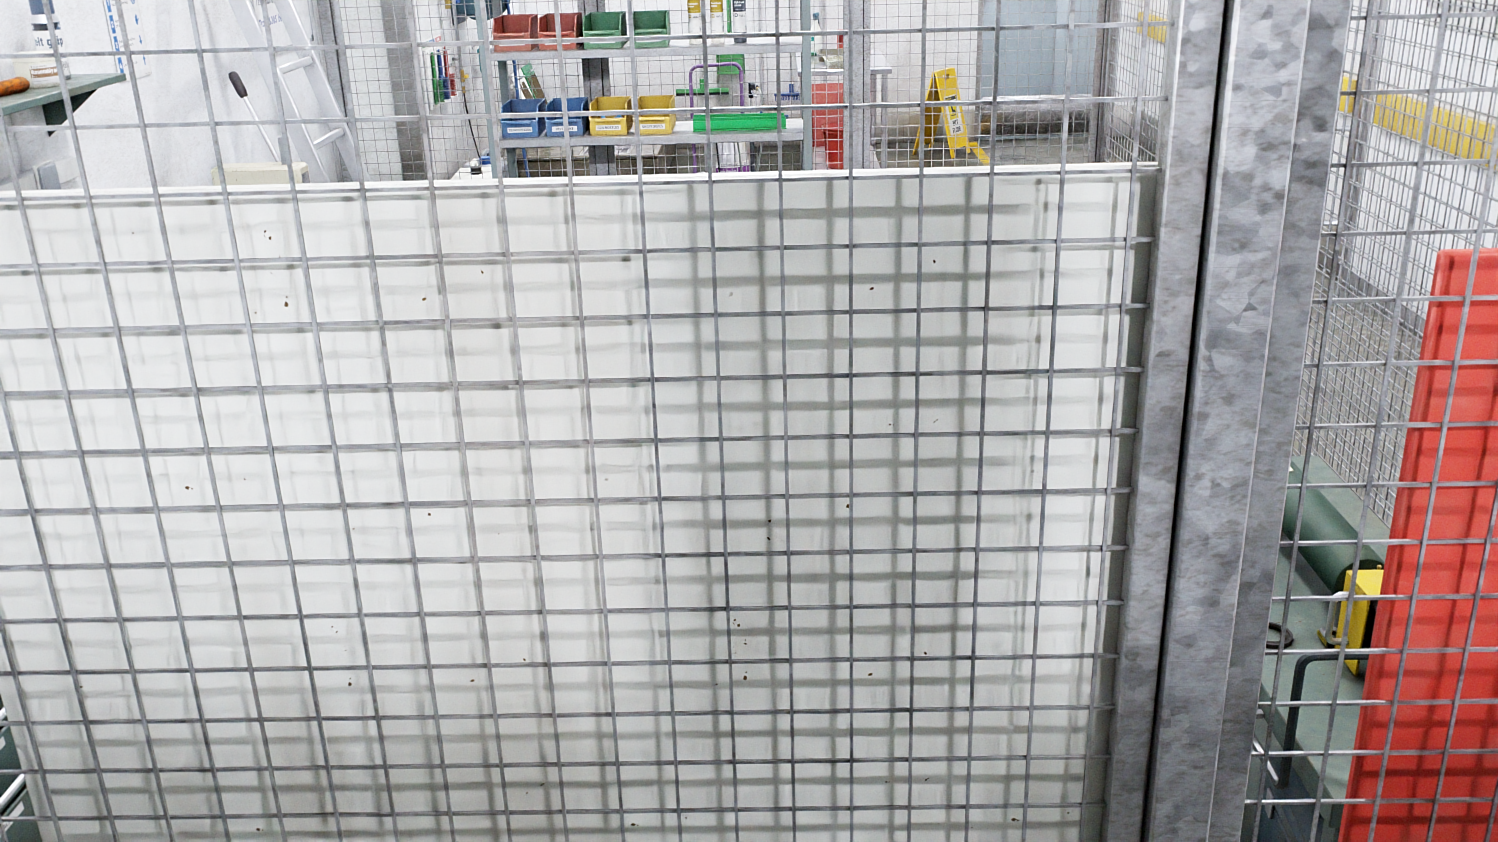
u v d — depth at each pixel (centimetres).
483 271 98.2
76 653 111.2
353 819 117.2
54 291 99.4
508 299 99.0
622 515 105.6
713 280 96.0
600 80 552.7
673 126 540.2
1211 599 102.7
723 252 97.4
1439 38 88.9
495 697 112.2
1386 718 111.5
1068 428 102.2
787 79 991.2
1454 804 114.7
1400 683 107.8
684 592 108.1
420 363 101.0
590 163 567.0
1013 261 97.3
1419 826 115.6
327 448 101.8
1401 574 106.4
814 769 114.4
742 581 107.6
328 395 100.1
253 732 113.9
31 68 317.6
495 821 117.0
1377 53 585.7
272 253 98.0
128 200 96.7
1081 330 99.2
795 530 105.8
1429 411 101.2
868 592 107.8
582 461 103.9
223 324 98.3
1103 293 98.1
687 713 110.3
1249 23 86.7
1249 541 102.2
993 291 98.2
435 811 114.8
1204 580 102.1
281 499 103.3
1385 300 96.1
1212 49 88.6
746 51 511.9
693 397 101.7
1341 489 255.2
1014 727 112.5
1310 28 88.0
